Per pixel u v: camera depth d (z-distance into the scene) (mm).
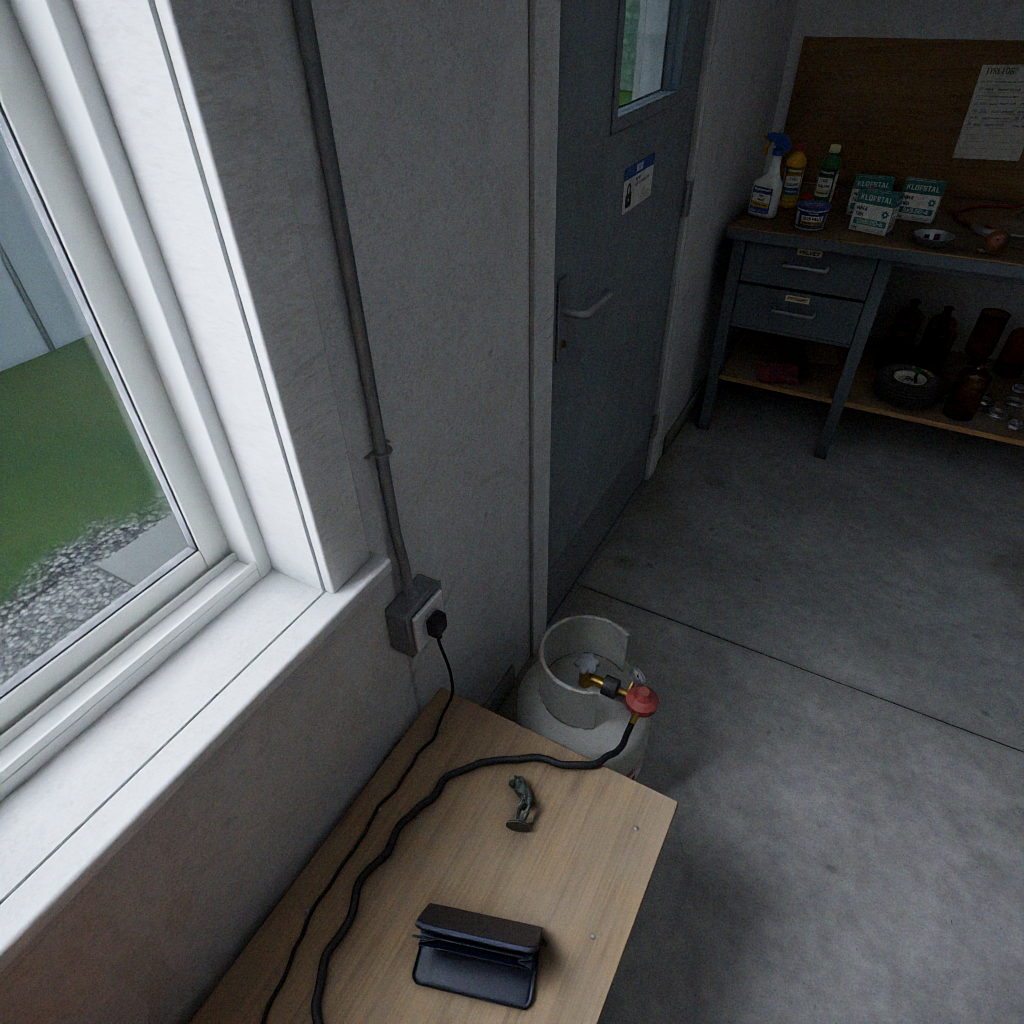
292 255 694
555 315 1379
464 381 1123
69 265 666
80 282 679
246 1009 935
